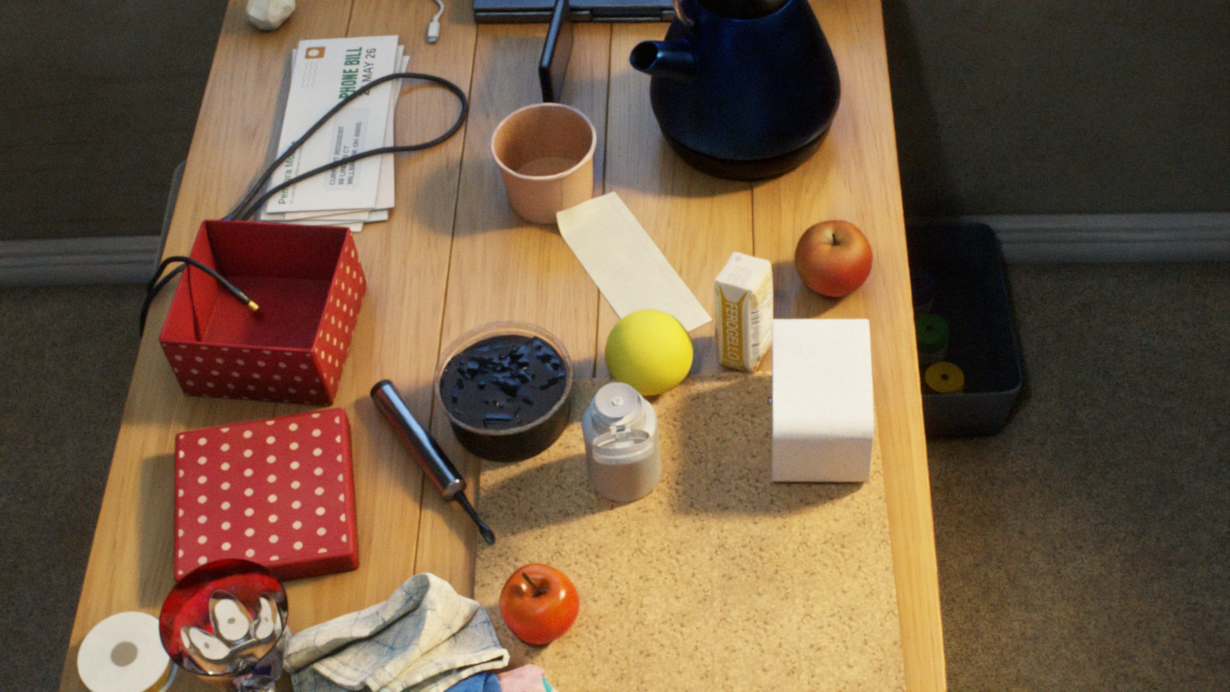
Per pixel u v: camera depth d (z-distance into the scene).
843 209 1.548
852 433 1.302
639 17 1.714
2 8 2.117
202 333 1.500
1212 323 2.365
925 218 2.396
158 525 1.392
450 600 1.264
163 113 2.271
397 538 1.369
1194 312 2.379
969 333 2.378
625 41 1.704
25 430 2.398
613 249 1.537
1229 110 2.202
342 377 1.472
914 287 2.349
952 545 2.181
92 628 1.337
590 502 1.372
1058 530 2.182
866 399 1.313
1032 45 2.123
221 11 2.117
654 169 1.594
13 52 2.181
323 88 1.677
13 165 2.362
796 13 1.470
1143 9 2.065
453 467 1.384
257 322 1.511
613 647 1.291
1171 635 2.079
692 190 1.575
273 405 1.459
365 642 1.283
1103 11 2.071
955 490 2.230
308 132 1.633
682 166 1.594
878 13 1.705
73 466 2.354
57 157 2.347
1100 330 2.372
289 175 1.608
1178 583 2.122
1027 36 2.111
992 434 2.269
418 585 1.265
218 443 1.404
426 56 1.712
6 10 2.120
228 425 1.415
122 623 1.310
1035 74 2.164
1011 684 2.057
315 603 1.338
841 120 1.617
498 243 1.552
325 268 1.519
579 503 1.372
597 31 1.716
